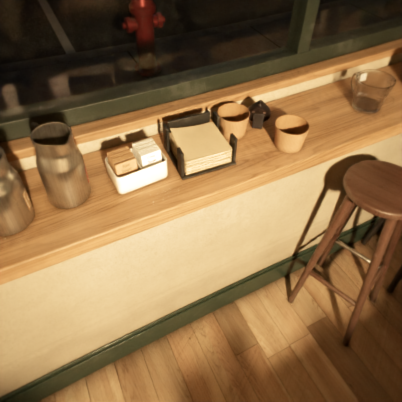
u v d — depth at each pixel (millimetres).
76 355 1486
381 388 1591
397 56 1304
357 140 1005
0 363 1290
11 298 1128
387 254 1611
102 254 1199
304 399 1549
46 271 1128
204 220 1349
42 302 1203
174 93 1011
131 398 1534
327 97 1153
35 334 1285
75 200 794
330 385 1589
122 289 1367
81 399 1531
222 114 1016
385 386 1597
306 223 1742
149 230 1237
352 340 1727
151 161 849
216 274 1632
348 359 1667
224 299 1782
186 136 913
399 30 1297
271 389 1570
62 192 768
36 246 732
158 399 1533
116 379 1583
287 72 1151
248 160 934
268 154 953
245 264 1703
